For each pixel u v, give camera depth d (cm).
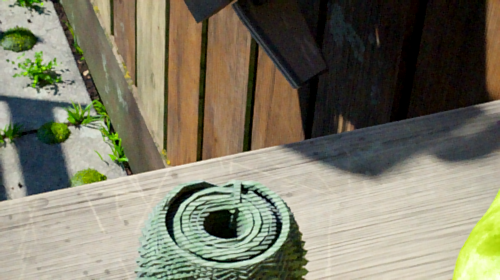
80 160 166.2
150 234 39.8
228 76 113.7
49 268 45.0
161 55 136.8
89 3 170.5
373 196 49.0
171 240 39.1
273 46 66.3
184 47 126.9
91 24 172.1
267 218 40.3
